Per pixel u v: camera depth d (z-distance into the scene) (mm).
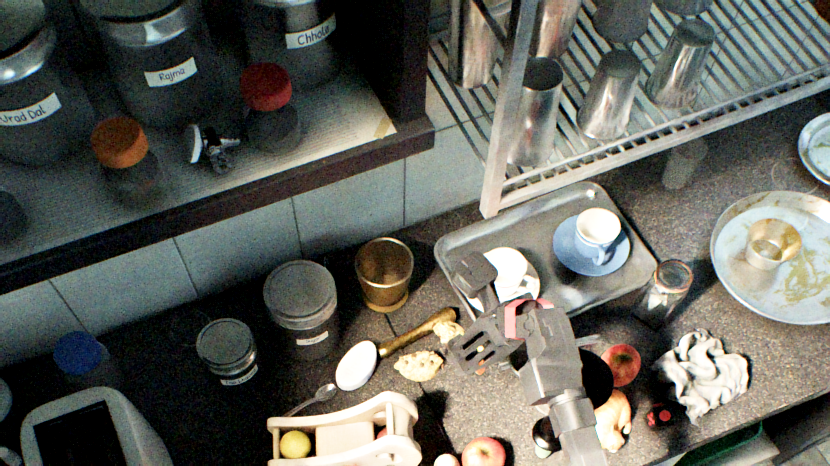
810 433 1871
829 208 1345
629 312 1294
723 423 1213
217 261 1252
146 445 1033
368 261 1274
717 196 1382
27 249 774
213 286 1304
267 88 752
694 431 1209
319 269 1180
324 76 843
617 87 883
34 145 788
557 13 931
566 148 1362
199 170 810
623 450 1198
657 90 953
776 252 1327
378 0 753
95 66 868
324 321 1175
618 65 883
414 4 703
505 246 1348
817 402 1808
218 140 796
